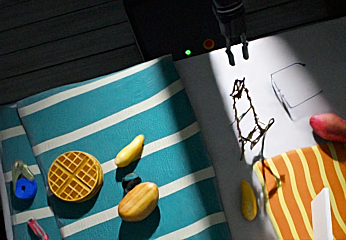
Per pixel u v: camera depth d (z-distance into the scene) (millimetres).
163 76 1250
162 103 1261
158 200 1172
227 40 906
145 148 1245
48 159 1267
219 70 1274
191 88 1272
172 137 1242
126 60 1938
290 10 1908
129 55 1941
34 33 2010
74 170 1212
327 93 1228
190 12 1645
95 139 1266
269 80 1253
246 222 1180
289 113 1228
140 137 1224
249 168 1209
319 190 1176
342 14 1787
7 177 1272
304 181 1185
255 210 1146
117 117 1272
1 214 1659
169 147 1238
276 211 1176
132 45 1949
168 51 1623
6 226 1253
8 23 2034
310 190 1178
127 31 1965
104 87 1295
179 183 1212
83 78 1941
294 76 1248
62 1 2029
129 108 1274
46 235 1207
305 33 1270
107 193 1230
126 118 1269
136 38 1664
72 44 1980
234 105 1007
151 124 1257
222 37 1612
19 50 2006
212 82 1269
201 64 1283
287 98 1237
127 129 1262
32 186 1229
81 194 1196
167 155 1234
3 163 1283
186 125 1230
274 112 1233
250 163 1212
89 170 1207
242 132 1231
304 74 1246
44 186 1255
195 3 1650
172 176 1220
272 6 1924
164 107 1259
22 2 2054
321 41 1260
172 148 1236
